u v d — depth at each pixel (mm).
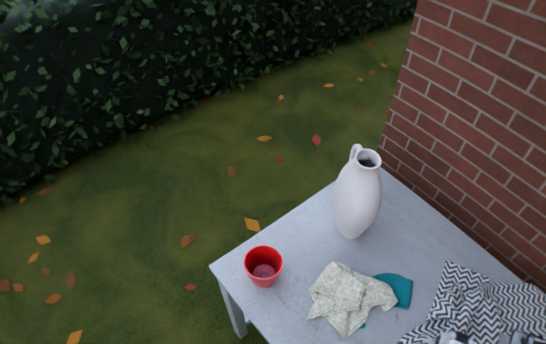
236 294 915
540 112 786
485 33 813
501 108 882
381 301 873
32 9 1565
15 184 1917
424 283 927
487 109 924
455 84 979
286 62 3128
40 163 2075
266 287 931
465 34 865
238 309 1215
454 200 1202
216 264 979
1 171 1884
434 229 1060
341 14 3174
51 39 1674
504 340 785
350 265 978
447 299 843
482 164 1029
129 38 2031
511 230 1031
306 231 1062
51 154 2103
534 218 936
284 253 1008
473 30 838
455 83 977
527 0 685
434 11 907
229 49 2664
